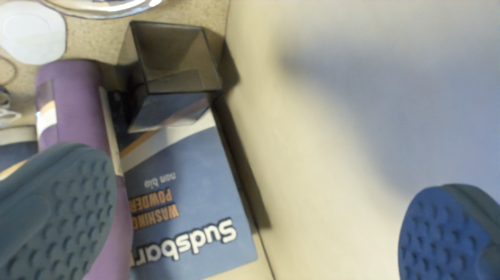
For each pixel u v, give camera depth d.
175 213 0.296
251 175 0.367
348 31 0.123
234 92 0.340
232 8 0.266
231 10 0.271
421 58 0.090
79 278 0.057
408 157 0.107
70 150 0.057
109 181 0.067
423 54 0.089
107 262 0.210
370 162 0.131
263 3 0.199
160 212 0.296
